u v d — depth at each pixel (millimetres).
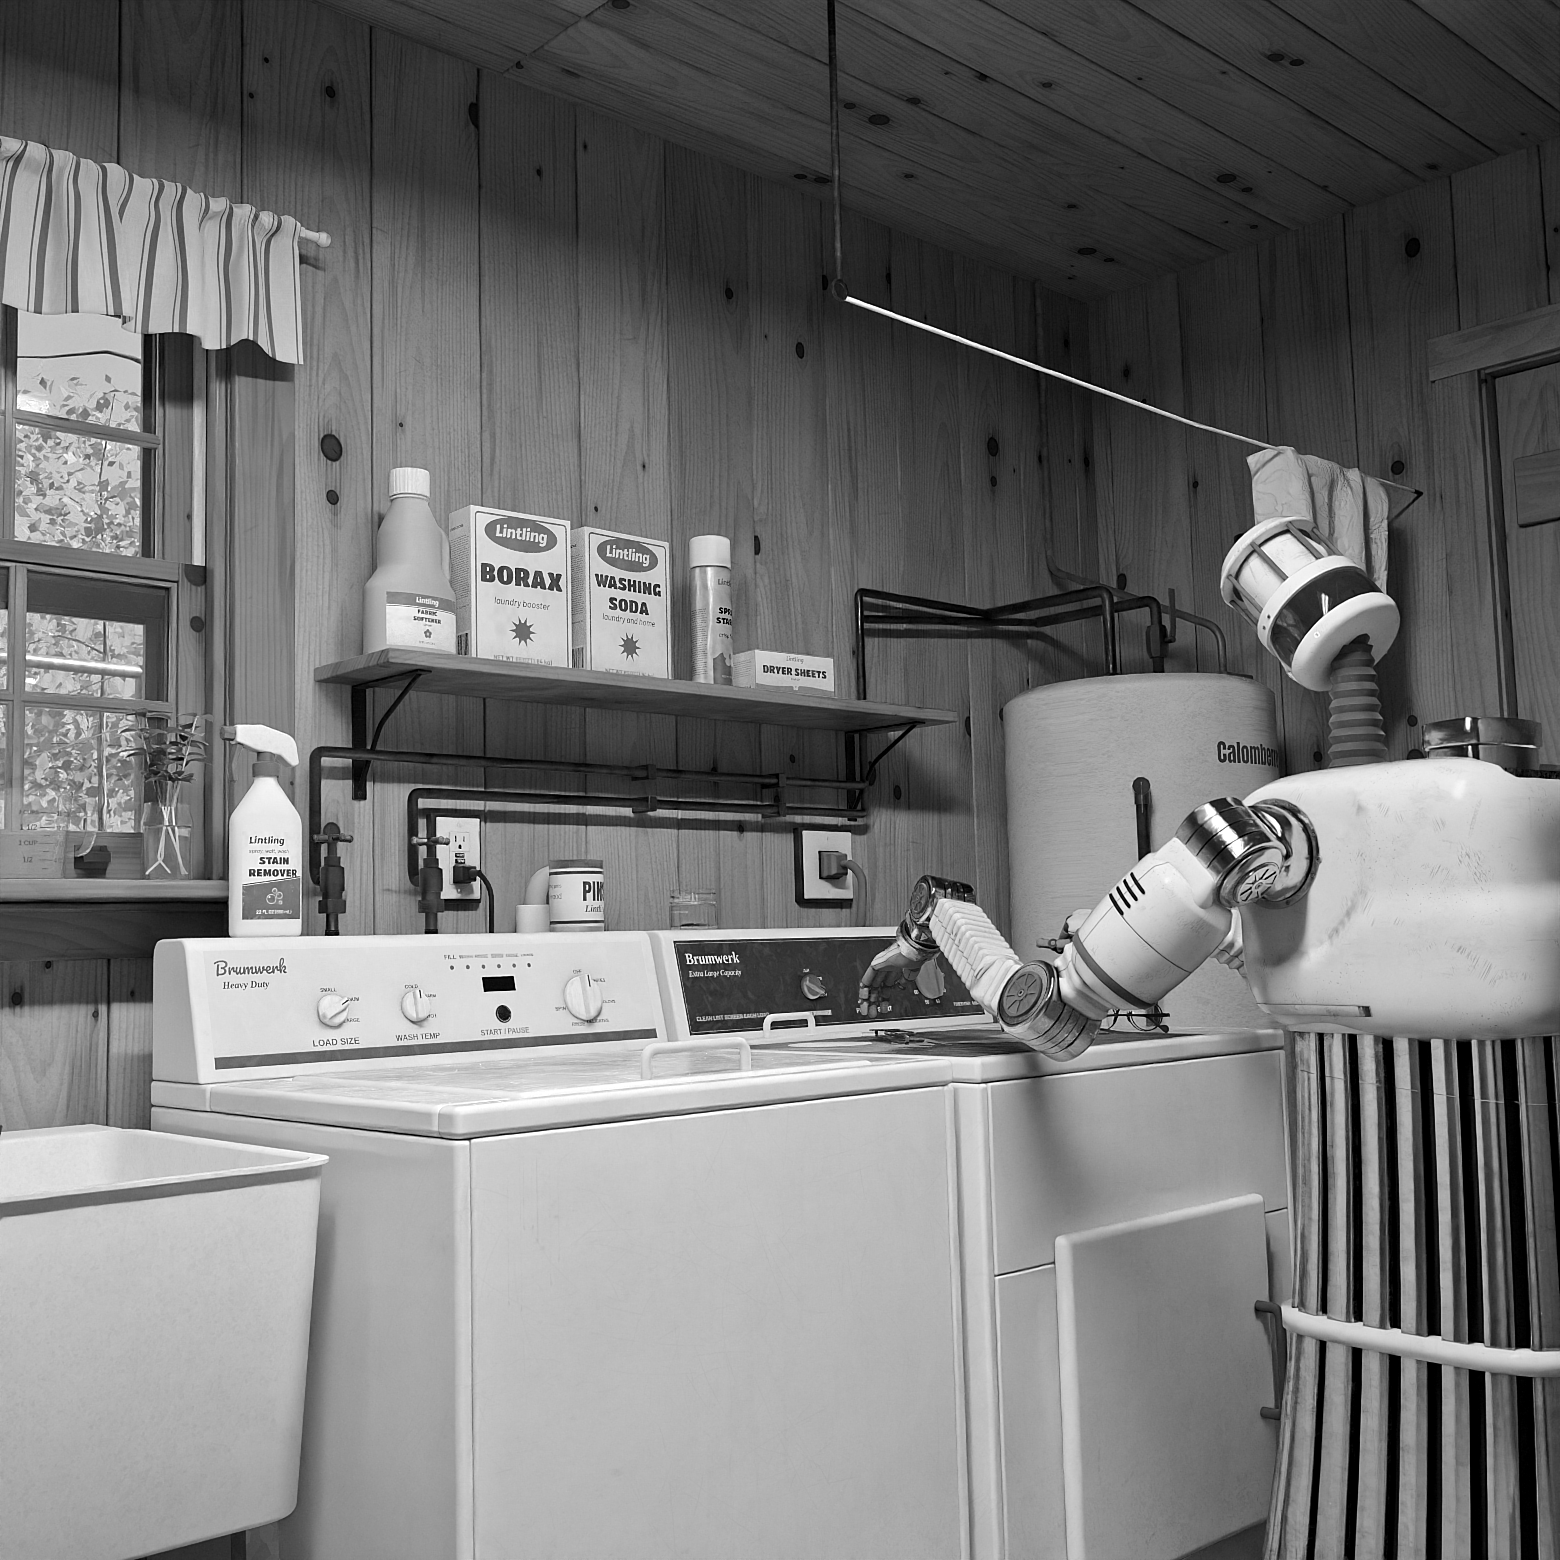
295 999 2053
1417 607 3131
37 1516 1455
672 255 2897
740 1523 1747
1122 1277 2138
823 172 3049
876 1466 1886
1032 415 3544
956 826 3268
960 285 3420
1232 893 1847
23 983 2070
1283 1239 2448
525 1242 1601
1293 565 2042
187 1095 1962
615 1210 1674
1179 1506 2177
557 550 2529
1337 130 2944
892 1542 1892
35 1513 1454
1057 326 3631
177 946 2000
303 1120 1769
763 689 2681
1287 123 2909
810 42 2609
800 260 3110
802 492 3061
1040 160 3024
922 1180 1976
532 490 2654
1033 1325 2057
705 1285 1743
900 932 2305
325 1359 1710
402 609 2311
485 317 2622
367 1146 1670
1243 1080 2413
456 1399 1540
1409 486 3153
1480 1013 1720
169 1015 2006
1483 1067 1748
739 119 2845
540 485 2665
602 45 2601
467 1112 1571
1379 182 3148
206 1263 1564
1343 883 1857
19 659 2138
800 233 3116
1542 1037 1739
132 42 2271
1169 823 2897
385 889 2418
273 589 2320
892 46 2627
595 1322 1647
